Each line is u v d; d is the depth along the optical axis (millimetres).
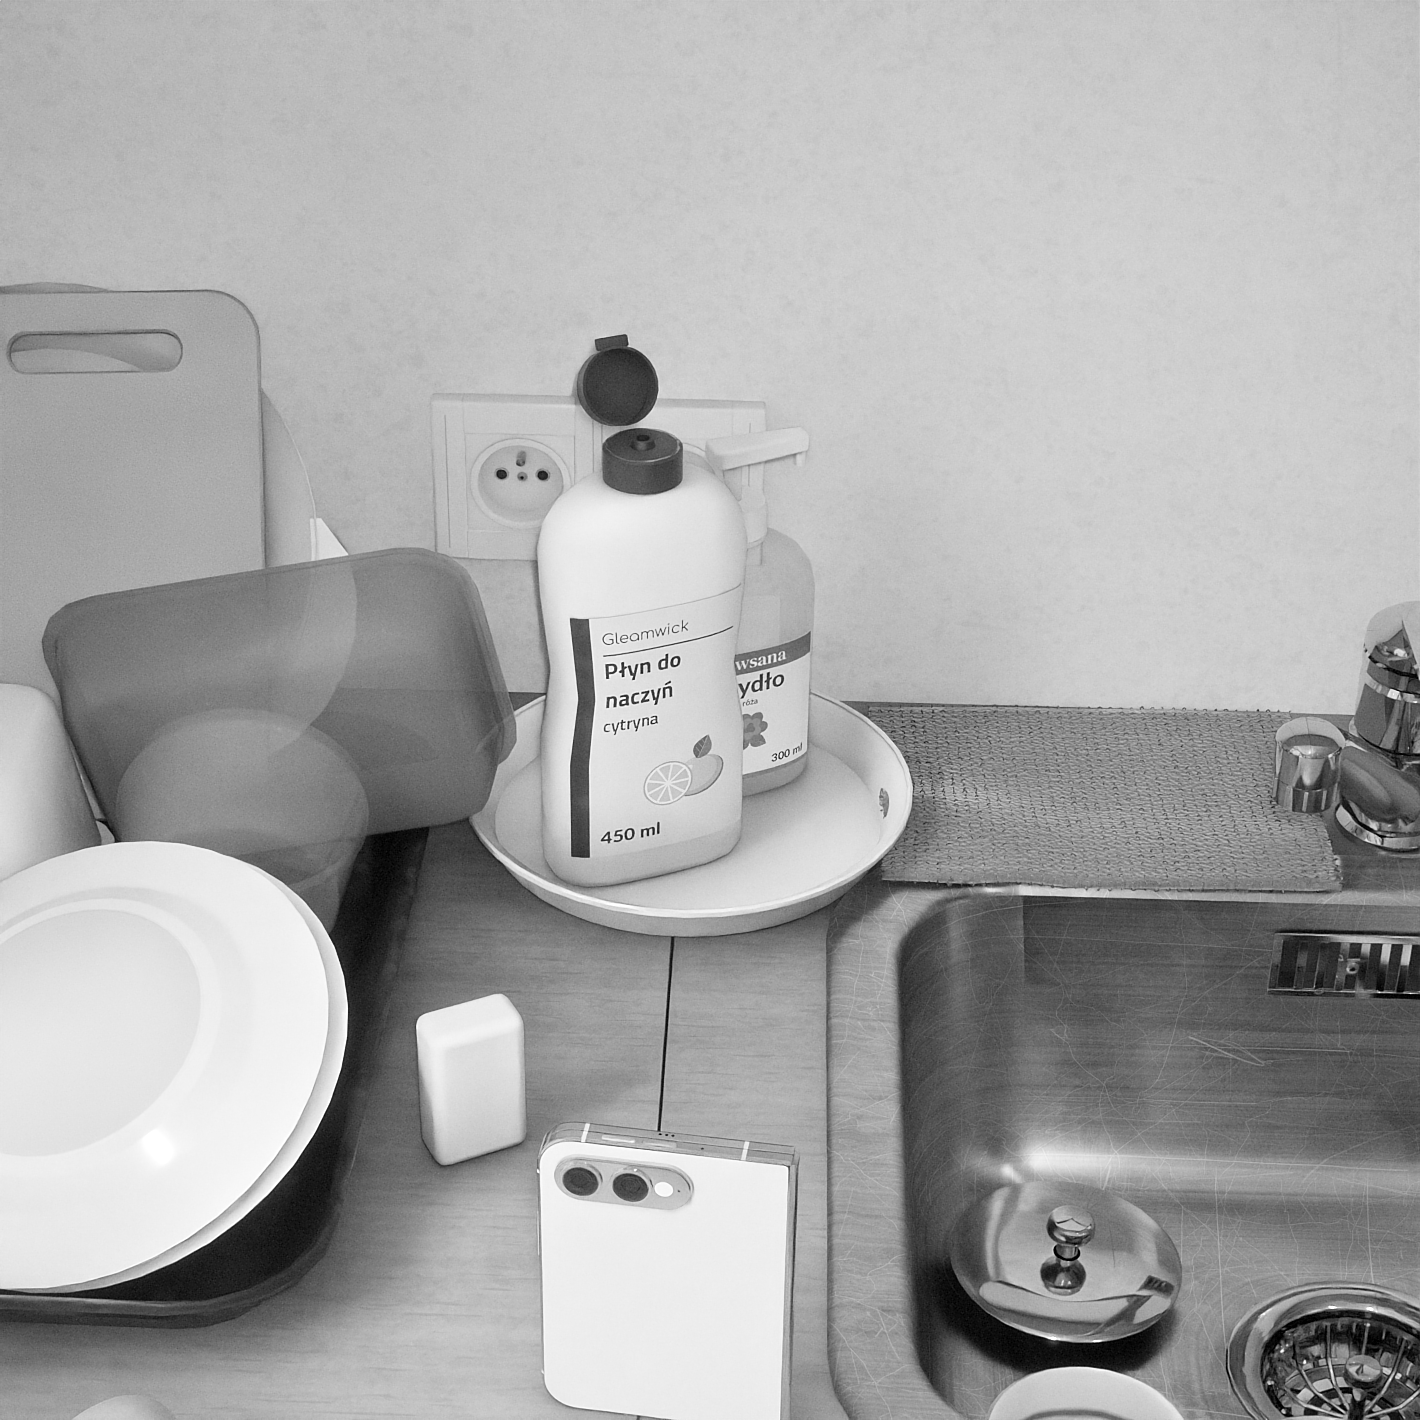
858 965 1267
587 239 1336
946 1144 1362
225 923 1141
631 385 1252
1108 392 1367
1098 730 1427
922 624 1433
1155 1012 1348
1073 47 1284
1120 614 1427
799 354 1362
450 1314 1089
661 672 1262
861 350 1360
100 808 1344
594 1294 1020
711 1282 1008
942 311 1349
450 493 1392
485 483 1399
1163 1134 1375
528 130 1311
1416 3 1270
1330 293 1339
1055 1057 1360
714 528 1239
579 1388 1043
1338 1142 1374
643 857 1306
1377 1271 1340
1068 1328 1284
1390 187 1312
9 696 1232
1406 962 1330
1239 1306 1320
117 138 1319
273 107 1309
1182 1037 1354
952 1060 1349
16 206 1337
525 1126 1165
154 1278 1097
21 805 1187
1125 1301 1298
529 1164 1160
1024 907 1325
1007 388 1368
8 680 1341
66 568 1343
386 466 1398
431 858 1335
